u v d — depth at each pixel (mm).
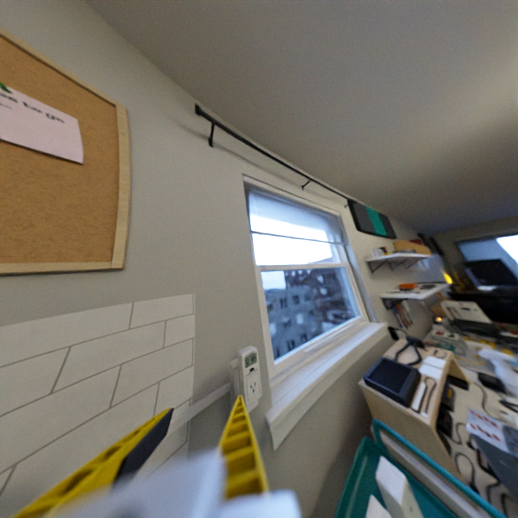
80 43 543
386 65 788
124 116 518
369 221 1736
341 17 650
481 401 808
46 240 356
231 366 460
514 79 1041
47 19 520
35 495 307
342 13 645
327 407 655
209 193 630
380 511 449
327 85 782
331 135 1003
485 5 760
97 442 334
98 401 340
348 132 1011
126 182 456
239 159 810
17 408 309
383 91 868
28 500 305
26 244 345
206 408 423
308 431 576
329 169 1285
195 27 610
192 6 585
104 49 577
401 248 2108
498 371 867
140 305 401
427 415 563
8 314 323
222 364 469
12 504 300
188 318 451
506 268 3738
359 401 776
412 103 965
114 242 399
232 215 666
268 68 696
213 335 476
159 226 482
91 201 409
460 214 3197
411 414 565
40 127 417
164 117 620
